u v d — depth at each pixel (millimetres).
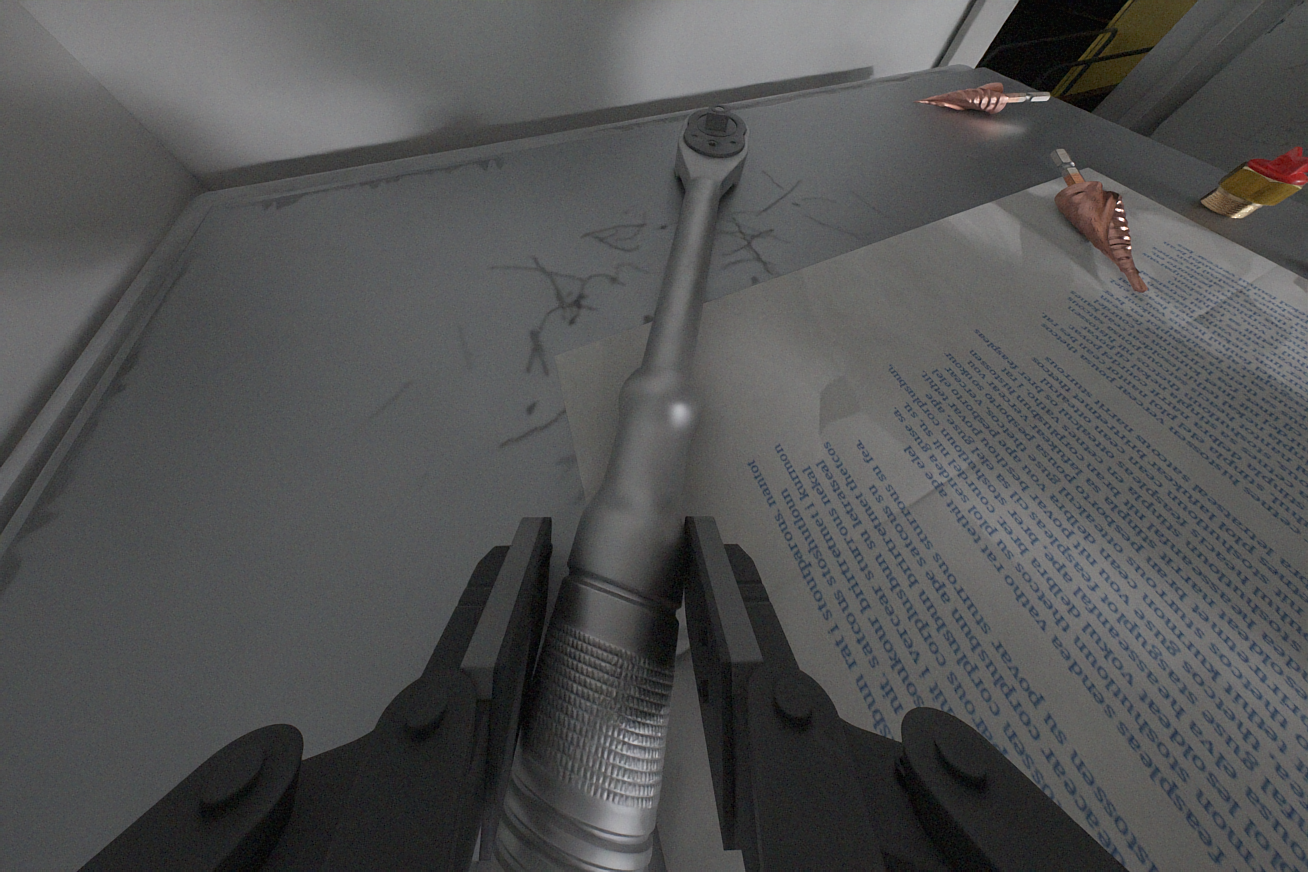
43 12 191
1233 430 125
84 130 202
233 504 102
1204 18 887
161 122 236
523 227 179
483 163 213
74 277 183
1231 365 141
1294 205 213
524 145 248
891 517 105
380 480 107
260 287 151
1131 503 109
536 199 194
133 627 86
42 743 75
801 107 274
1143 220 198
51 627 86
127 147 222
